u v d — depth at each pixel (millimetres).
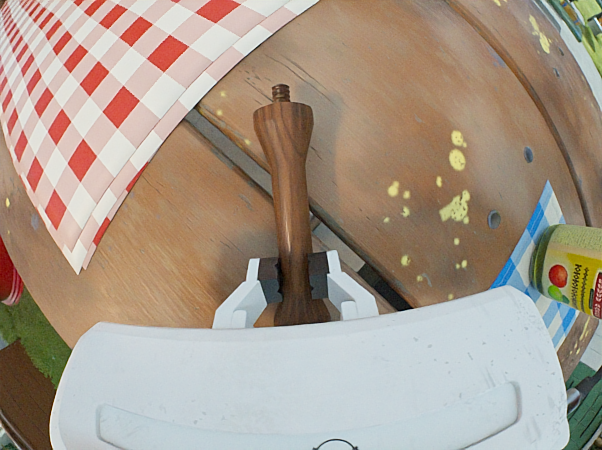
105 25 127
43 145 133
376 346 72
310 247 131
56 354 908
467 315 73
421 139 149
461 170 152
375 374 65
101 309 151
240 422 57
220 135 875
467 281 160
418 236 155
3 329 879
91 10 122
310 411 59
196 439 54
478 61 144
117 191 142
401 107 147
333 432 54
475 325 69
